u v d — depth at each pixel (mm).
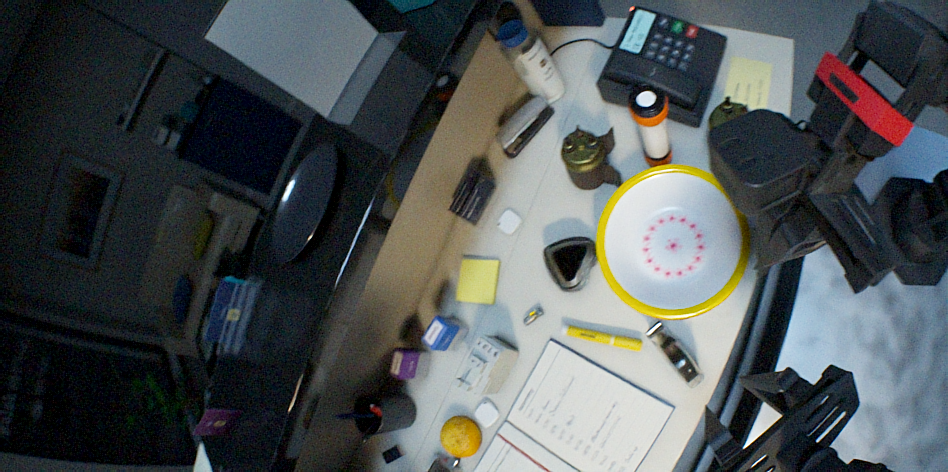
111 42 1786
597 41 642
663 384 438
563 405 499
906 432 268
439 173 647
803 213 181
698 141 494
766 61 444
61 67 1531
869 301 381
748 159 146
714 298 393
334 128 466
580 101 635
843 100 120
